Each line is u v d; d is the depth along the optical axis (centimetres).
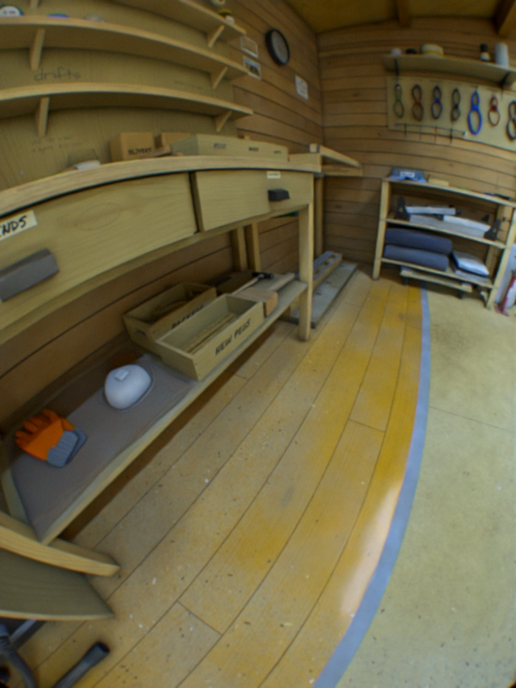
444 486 53.7
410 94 105.2
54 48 19.1
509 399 72.2
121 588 37.1
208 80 58.9
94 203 24.2
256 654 25.8
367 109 131.2
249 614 34.6
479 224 112.1
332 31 95.9
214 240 101.4
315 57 115.4
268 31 70.0
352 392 90.6
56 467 37.3
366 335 120.1
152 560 45.2
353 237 204.1
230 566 45.2
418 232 153.1
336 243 216.6
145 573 41.9
